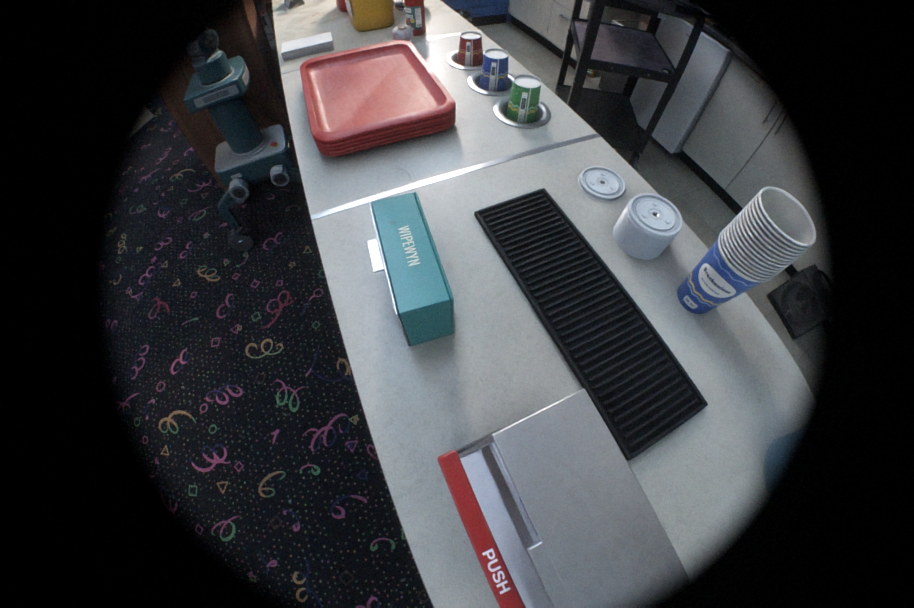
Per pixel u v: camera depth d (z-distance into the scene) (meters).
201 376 1.400
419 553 0.339
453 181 0.626
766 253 0.336
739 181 1.814
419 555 0.338
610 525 0.218
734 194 1.879
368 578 1.052
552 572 0.203
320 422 1.326
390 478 0.378
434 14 1.064
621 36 1.785
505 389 0.433
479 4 3.088
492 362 0.451
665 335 0.474
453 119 0.682
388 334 0.469
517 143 0.687
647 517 0.219
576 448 0.245
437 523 0.355
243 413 1.329
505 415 0.417
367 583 1.043
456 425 0.410
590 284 0.512
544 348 0.463
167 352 1.448
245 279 1.663
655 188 2.054
